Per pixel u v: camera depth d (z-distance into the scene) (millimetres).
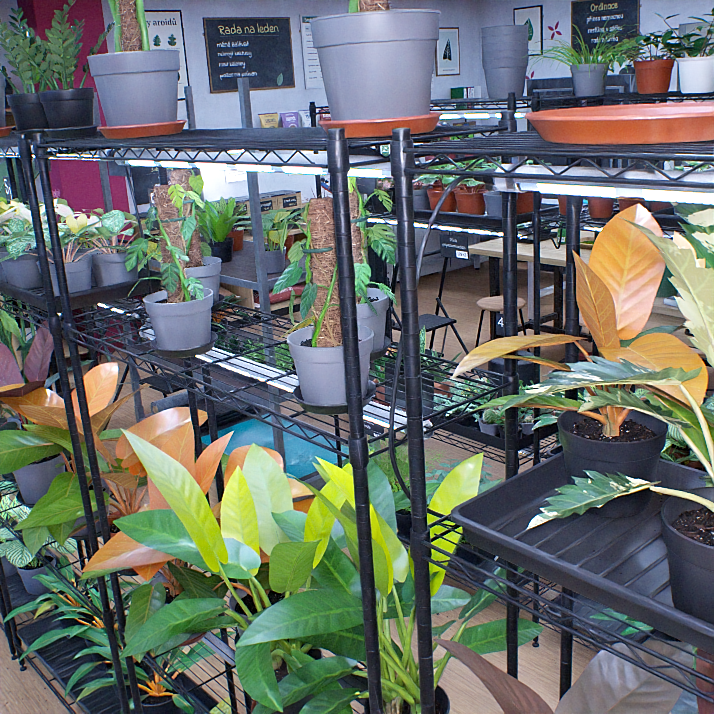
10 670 2927
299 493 1797
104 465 2278
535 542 999
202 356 1649
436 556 1408
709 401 2314
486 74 2570
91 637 2529
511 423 1298
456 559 985
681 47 2075
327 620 1316
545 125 816
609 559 953
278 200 7311
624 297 1042
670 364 890
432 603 1519
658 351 933
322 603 1349
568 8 8090
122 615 1976
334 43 1068
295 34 7482
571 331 1162
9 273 2113
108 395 2374
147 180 6828
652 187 802
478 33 8965
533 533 1019
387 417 1267
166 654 2455
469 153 819
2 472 2202
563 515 748
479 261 8559
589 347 5959
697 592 792
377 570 1363
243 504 1645
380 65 1065
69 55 1853
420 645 1083
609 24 7794
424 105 1118
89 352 6374
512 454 1314
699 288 695
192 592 1702
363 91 1082
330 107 1134
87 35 5993
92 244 2012
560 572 902
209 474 1890
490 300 5539
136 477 2356
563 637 1316
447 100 2770
